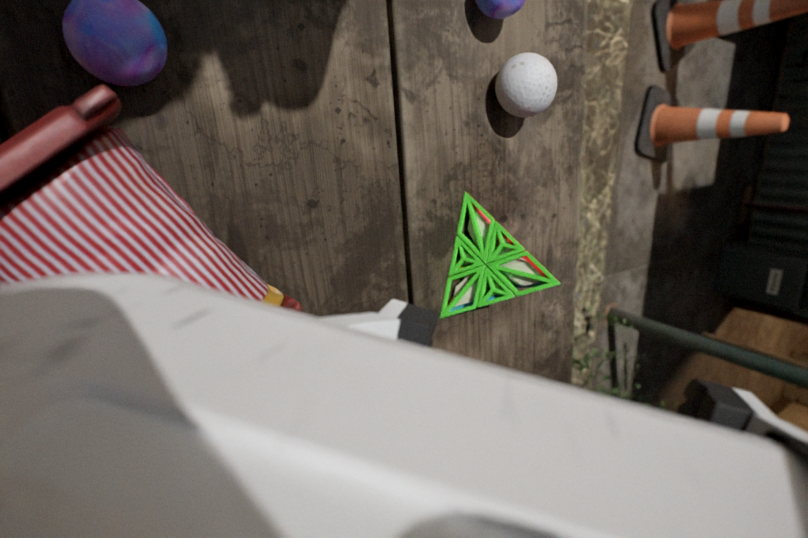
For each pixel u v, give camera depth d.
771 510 0.059
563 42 0.363
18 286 0.069
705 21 1.669
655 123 1.832
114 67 0.180
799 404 3.919
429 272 0.335
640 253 2.055
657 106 1.841
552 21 0.351
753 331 3.195
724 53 2.107
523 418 0.069
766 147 2.604
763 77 2.403
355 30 0.263
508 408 0.070
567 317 0.448
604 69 1.641
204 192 0.236
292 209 0.265
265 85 0.242
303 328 0.083
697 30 1.702
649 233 2.063
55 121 0.129
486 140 0.339
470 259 0.335
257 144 0.246
